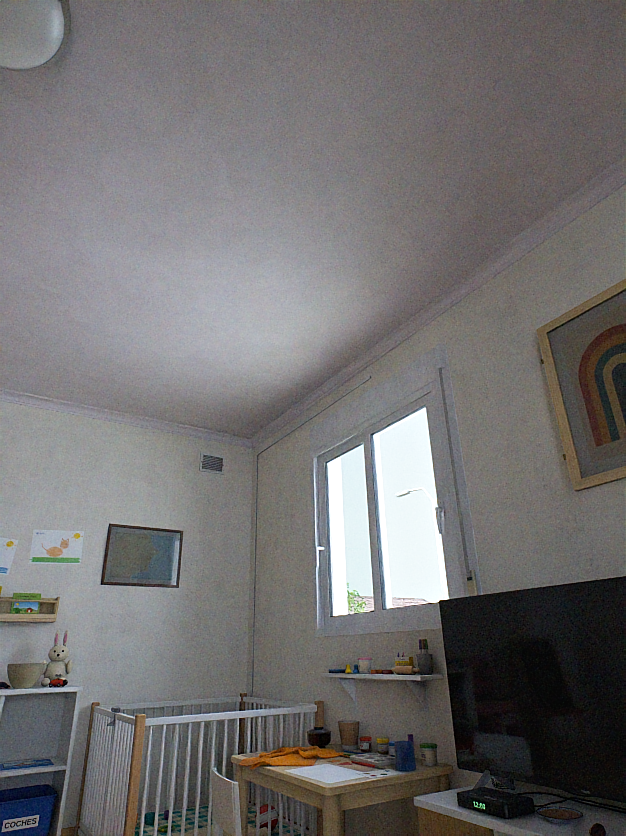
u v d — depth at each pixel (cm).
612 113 177.2
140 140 182.5
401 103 172.3
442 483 244.7
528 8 147.6
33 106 170.5
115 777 248.8
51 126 177.0
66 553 336.0
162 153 187.4
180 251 232.8
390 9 147.1
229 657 366.9
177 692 341.3
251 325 286.1
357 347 309.0
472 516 226.2
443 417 252.6
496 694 176.5
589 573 178.4
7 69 156.8
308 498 345.7
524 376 217.7
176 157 189.0
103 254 233.5
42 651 310.6
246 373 334.5
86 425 372.0
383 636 258.4
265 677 346.5
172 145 184.6
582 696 152.6
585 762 148.3
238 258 237.7
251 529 409.6
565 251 212.9
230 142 184.0
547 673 162.9
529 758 162.4
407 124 179.2
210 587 377.5
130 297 261.6
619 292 187.8
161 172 194.7
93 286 253.3
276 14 147.6
